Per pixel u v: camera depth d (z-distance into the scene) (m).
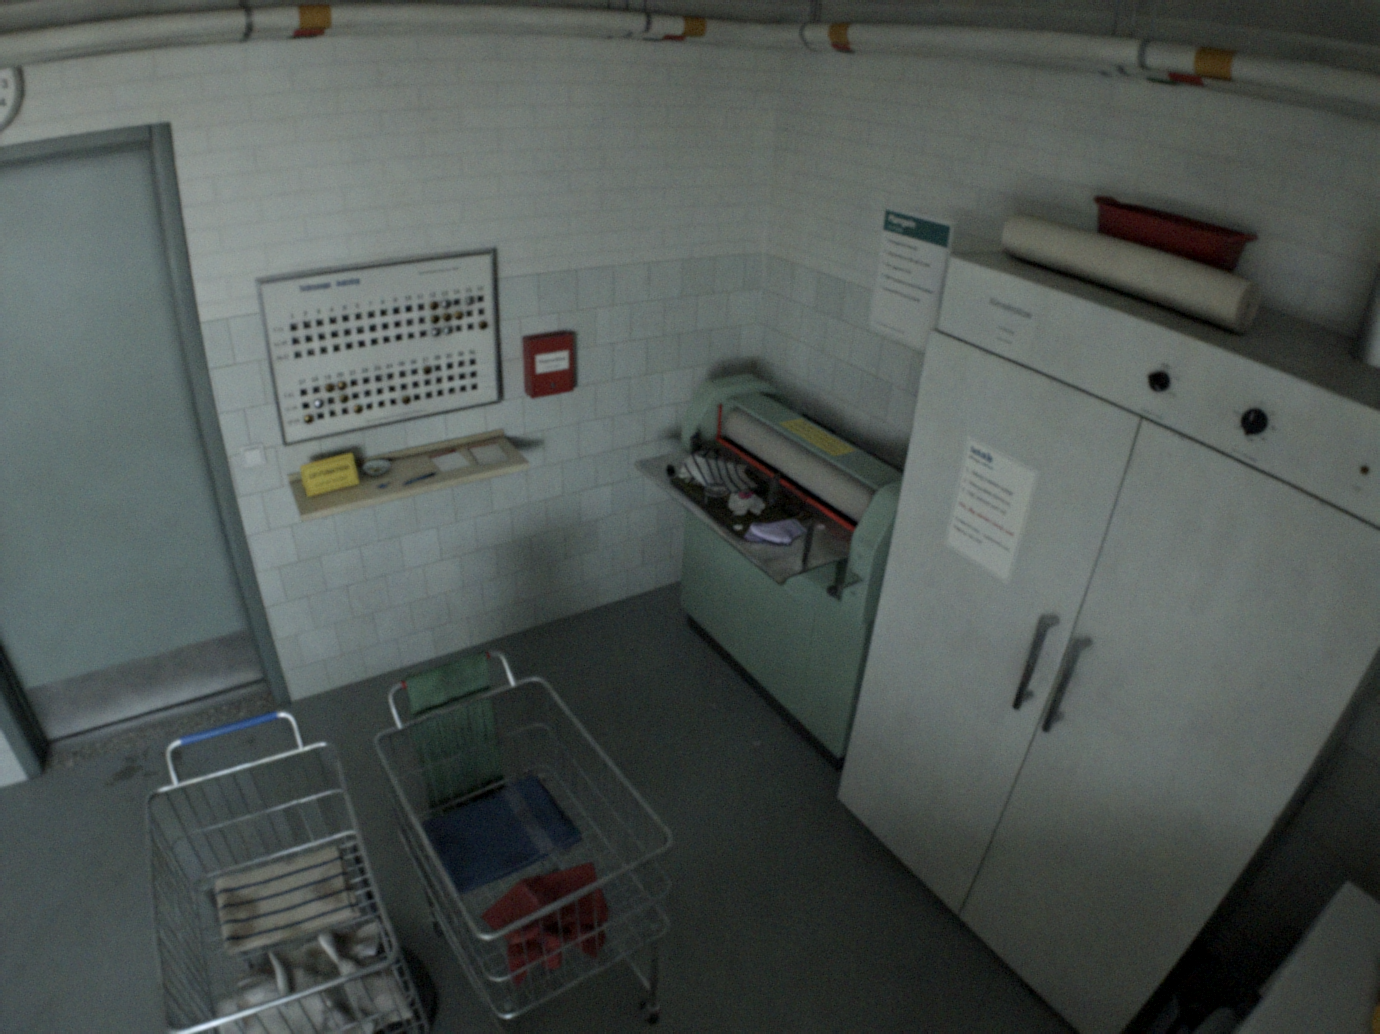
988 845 2.117
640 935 2.268
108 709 2.741
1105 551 1.625
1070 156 2.075
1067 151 2.078
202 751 2.725
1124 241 1.592
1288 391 1.224
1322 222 1.560
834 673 2.712
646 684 3.252
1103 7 1.770
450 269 2.589
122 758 2.638
